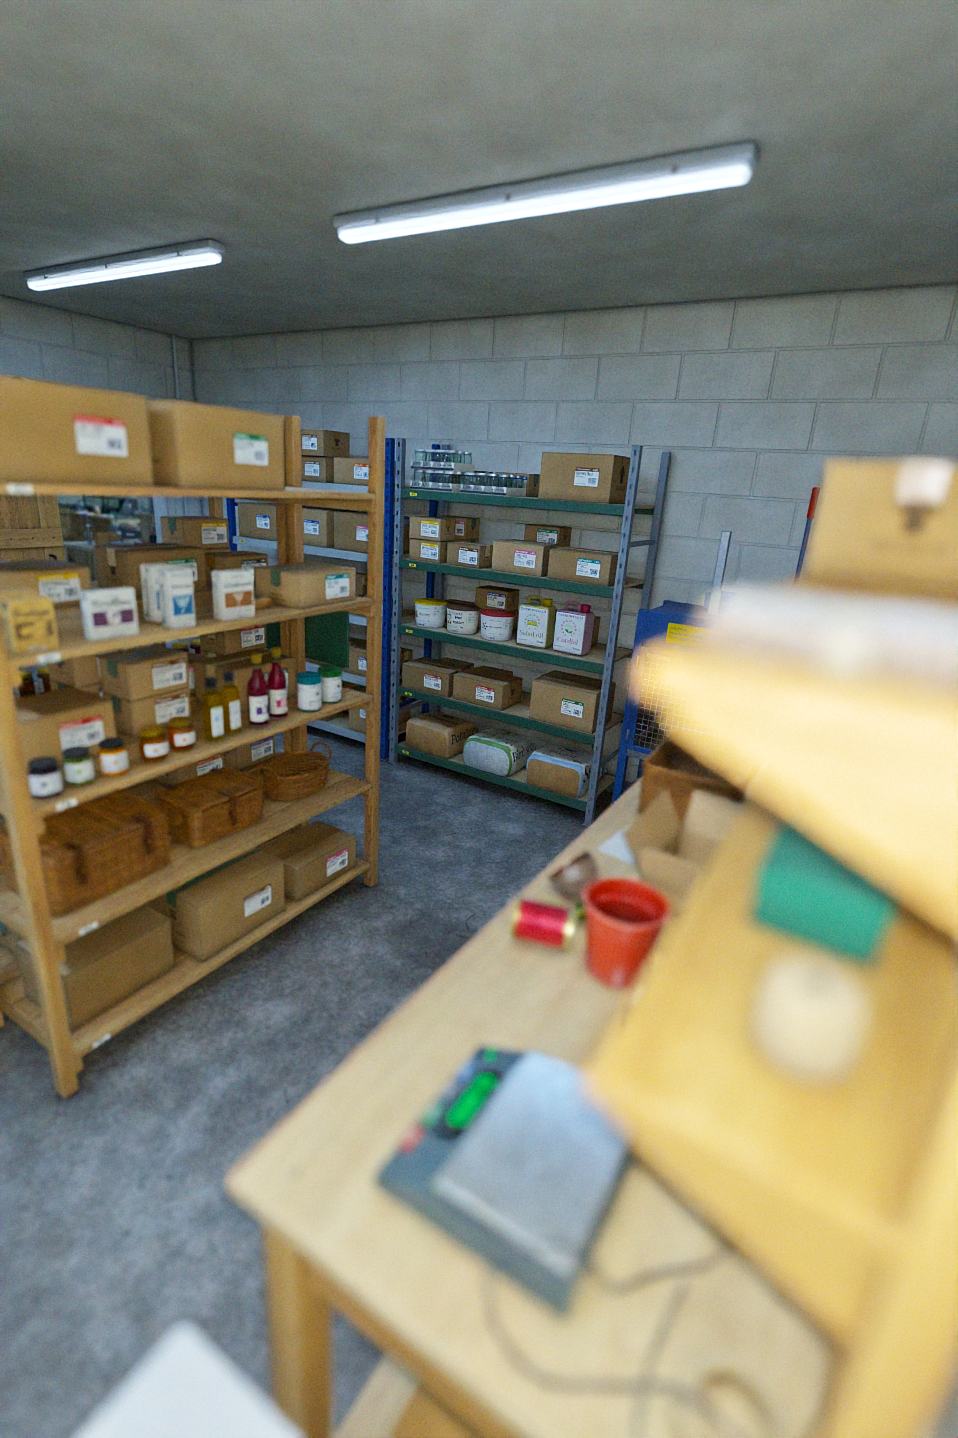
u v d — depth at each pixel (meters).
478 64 1.566
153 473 1.982
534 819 3.887
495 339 3.978
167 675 2.316
